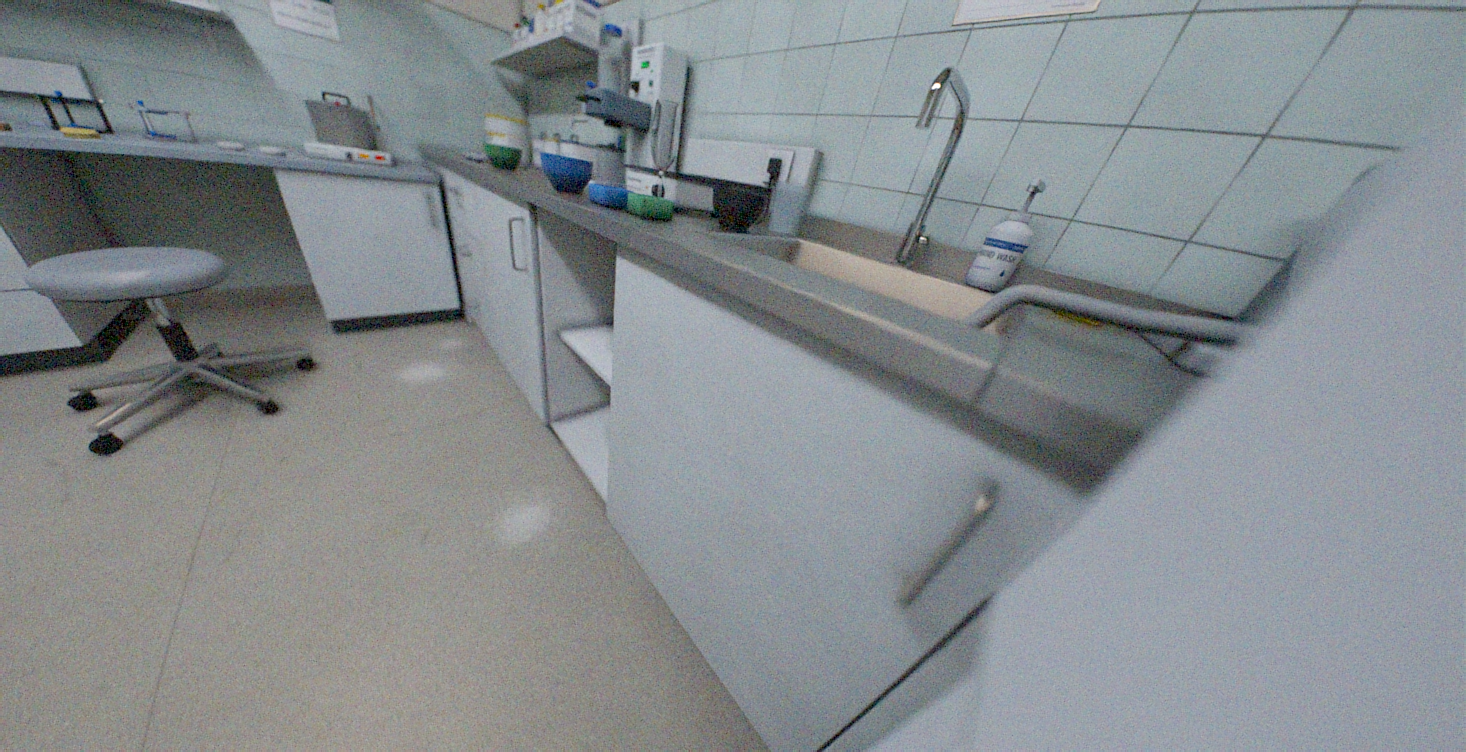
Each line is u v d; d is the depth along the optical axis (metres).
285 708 0.572
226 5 1.275
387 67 1.659
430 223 1.633
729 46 0.994
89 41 1.108
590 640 0.755
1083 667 0.089
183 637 0.618
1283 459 0.070
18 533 0.688
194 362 1.061
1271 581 0.059
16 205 0.955
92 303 1.171
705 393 0.494
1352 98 0.374
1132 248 0.537
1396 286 0.065
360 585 0.758
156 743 0.503
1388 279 0.068
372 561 0.806
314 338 1.550
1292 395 0.077
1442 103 0.332
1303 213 0.418
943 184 0.703
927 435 0.287
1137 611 0.084
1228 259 0.471
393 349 1.591
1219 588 0.067
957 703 0.175
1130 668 0.076
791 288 0.330
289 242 1.697
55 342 1.051
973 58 0.624
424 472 1.049
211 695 0.564
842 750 0.447
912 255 0.709
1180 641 0.068
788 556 0.442
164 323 0.994
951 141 0.616
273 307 1.719
